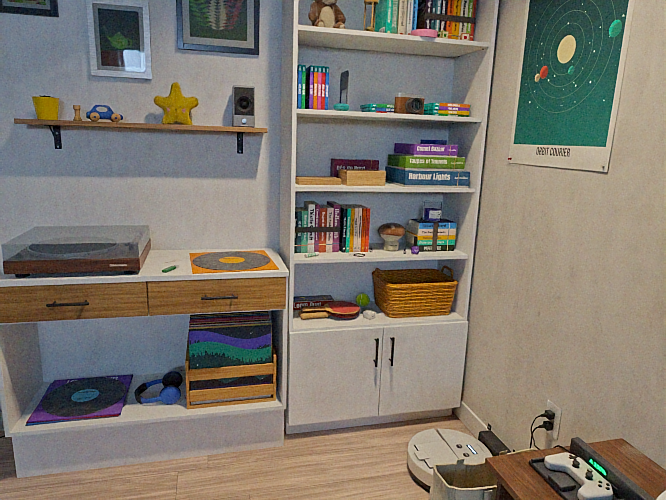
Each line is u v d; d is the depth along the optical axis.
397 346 2.089
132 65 1.889
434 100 2.209
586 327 1.516
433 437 1.992
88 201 1.971
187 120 1.926
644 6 1.290
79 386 2.008
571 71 1.551
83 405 1.870
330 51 2.051
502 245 1.942
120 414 1.840
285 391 1.940
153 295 1.711
